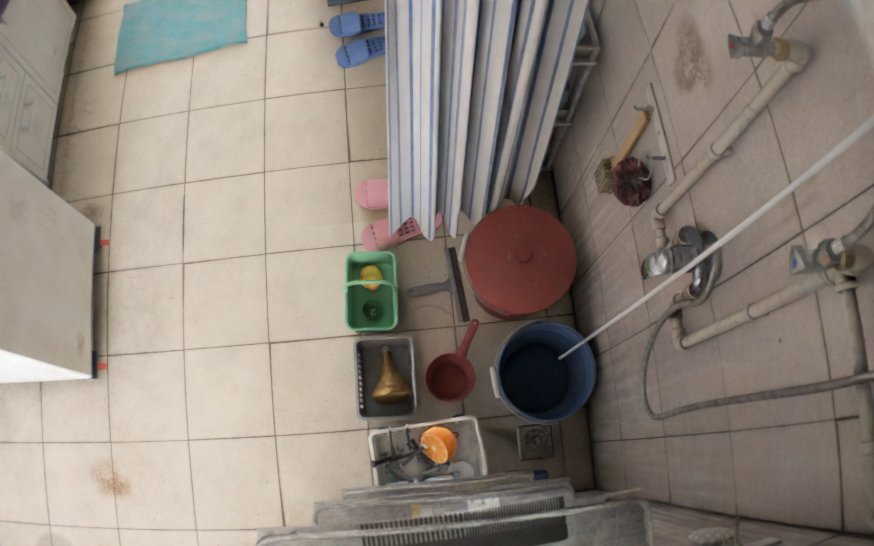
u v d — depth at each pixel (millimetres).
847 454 679
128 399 2025
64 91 2305
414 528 501
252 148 2236
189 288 2116
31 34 1920
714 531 805
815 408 760
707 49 964
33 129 1991
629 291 1543
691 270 1057
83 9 2408
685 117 1102
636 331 1515
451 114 1419
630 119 1395
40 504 1927
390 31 1058
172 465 1978
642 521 533
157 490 1957
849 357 677
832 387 638
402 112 1404
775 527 833
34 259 1614
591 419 1995
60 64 2176
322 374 2056
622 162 1336
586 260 1913
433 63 1124
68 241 1836
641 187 1288
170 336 2077
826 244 553
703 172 1006
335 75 2307
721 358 1060
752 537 808
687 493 1231
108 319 2087
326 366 2063
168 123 2263
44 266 1672
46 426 1994
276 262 2140
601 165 1546
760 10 772
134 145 2242
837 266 587
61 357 1731
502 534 527
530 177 1776
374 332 2090
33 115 1986
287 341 2081
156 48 2334
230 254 2145
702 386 1148
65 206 1823
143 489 1956
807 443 780
